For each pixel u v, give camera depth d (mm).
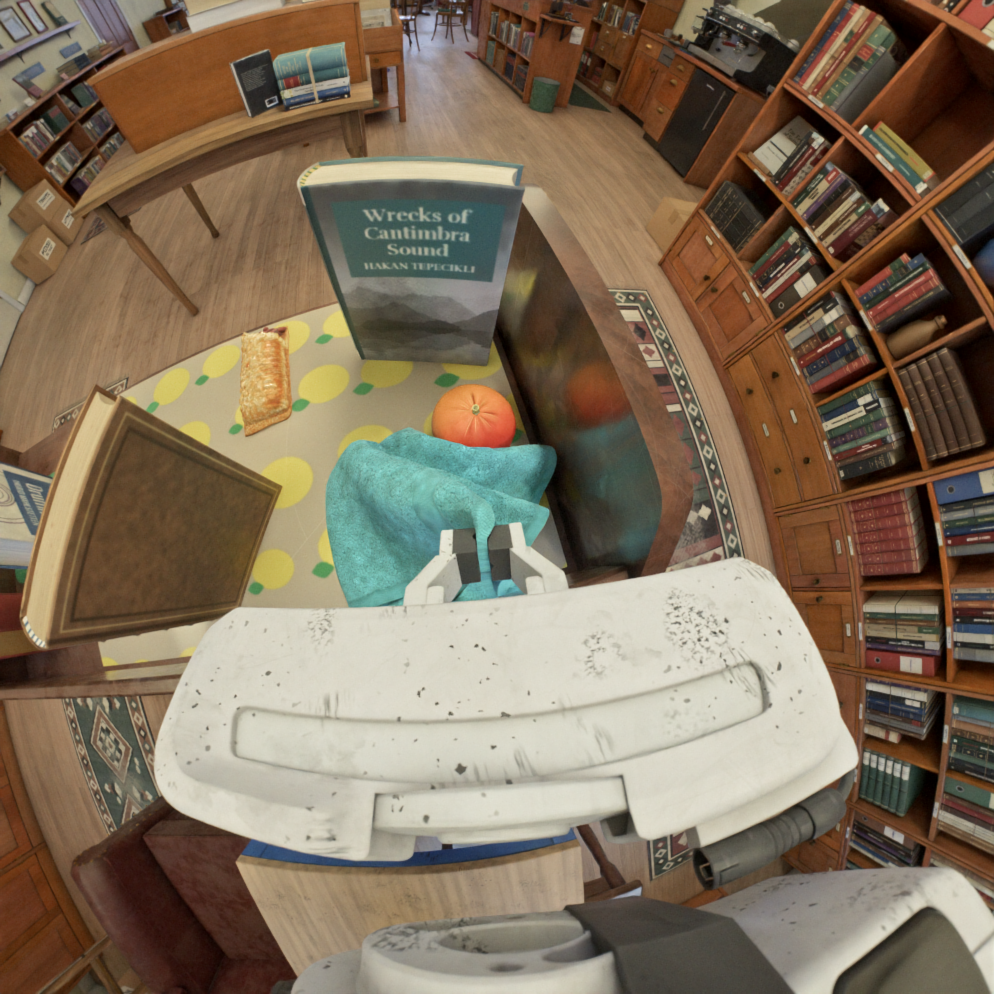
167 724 59
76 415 1023
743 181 881
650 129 1789
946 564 460
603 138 1839
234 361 294
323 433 289
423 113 1708
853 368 710
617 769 56
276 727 70
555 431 266
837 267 626
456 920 51
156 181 548
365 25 906
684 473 157
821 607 965
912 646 556
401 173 134
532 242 198
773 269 887
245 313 1212
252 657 86
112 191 461
